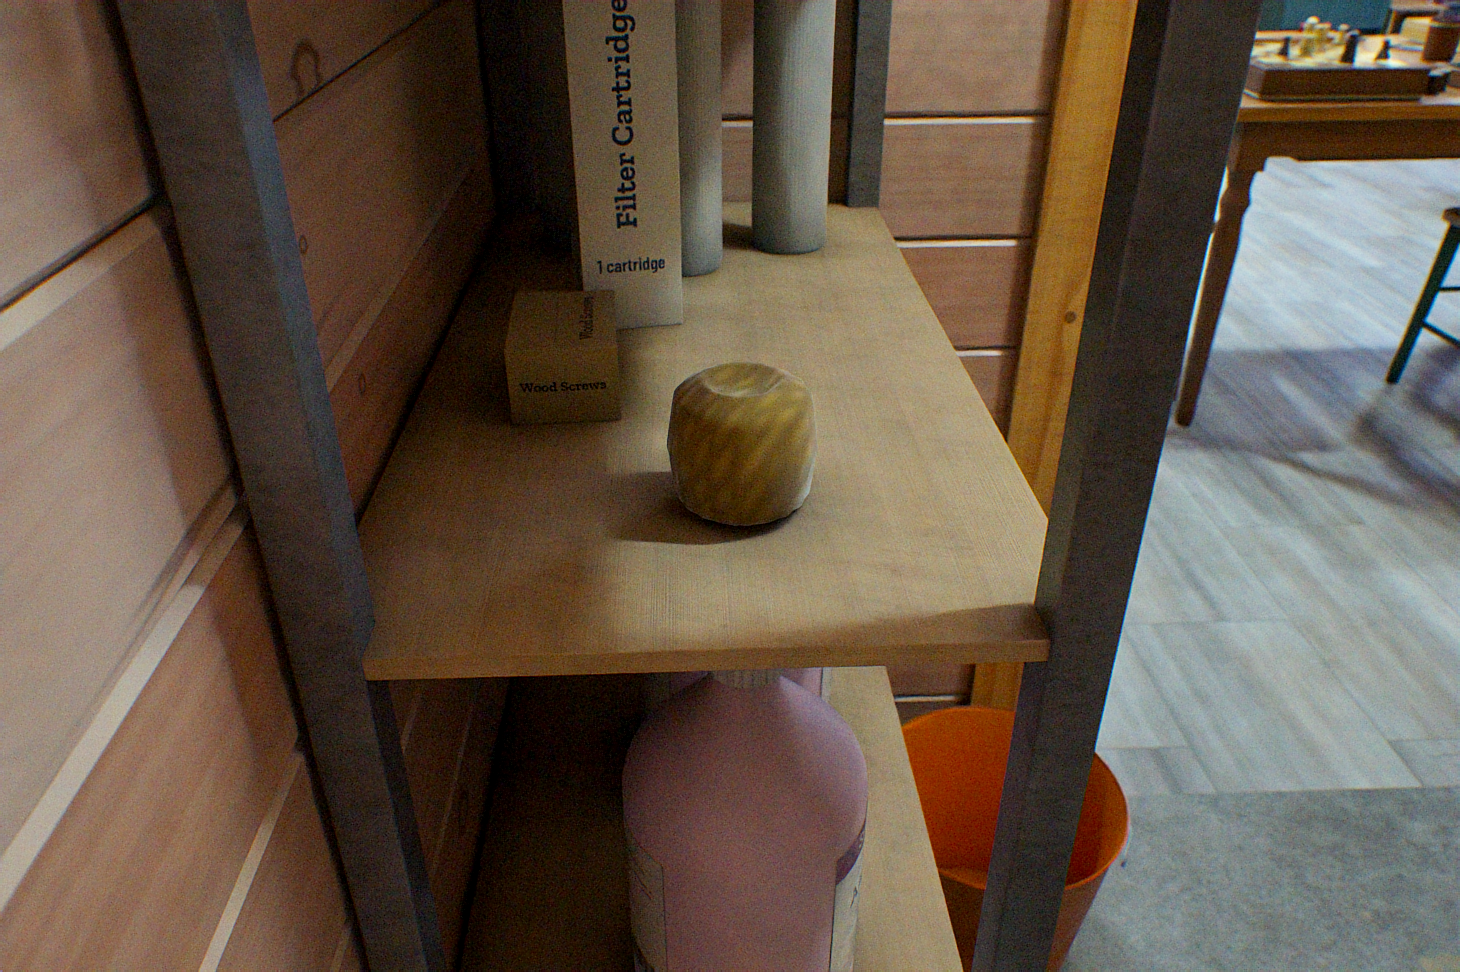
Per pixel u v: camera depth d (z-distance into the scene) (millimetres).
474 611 494
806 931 643
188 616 383
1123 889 1454
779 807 607
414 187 719
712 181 844
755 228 925
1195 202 377
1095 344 414
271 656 458
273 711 458
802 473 540
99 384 329
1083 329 426
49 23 308
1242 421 2621
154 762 357
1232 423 2612
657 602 499
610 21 676
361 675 468
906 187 1074
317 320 524
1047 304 1125
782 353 742
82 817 315
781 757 614
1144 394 413
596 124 705
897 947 781
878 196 1033
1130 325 399
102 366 331
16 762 285
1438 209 4101
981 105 1038
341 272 562
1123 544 448
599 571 521
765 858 603
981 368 1176
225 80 345
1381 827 1544
